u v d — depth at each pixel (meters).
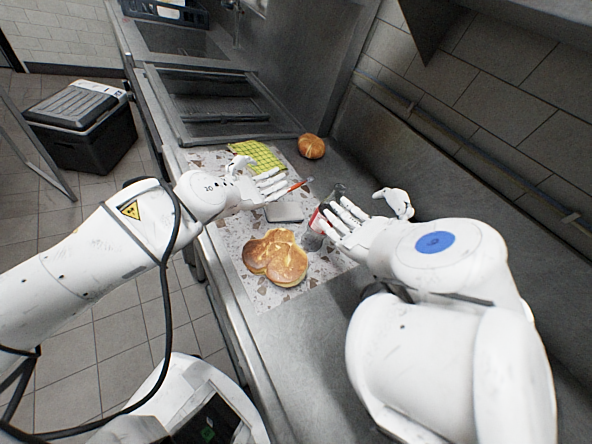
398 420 0.151
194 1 1.625
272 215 0.609
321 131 1.021
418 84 0.712
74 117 1.354
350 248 0.304
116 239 0.256
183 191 0.317
